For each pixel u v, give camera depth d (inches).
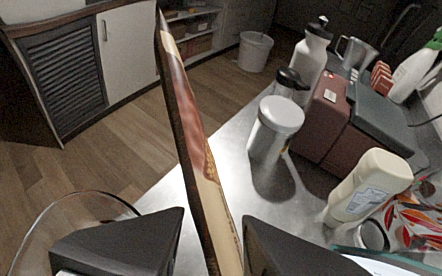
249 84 85.40
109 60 51.08
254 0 91.24
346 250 8.65
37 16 30.86
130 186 49.09
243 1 84.77
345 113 10.96
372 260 7.27
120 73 56.88
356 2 102.71
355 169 8.84
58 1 32.30
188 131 3.57
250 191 12.37
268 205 11.84
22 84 71.00
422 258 9.26
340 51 130.04
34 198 40.88
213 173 3.53
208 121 67.65
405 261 6.60
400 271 6.40
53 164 48.74
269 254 2.10
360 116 10.40
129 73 59.77
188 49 81.84
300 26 139.51
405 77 21.83
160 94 74.09
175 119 3.70
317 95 11.69
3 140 50.49
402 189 7.22
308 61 15.35
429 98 21.42
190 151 3.43
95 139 57.02
